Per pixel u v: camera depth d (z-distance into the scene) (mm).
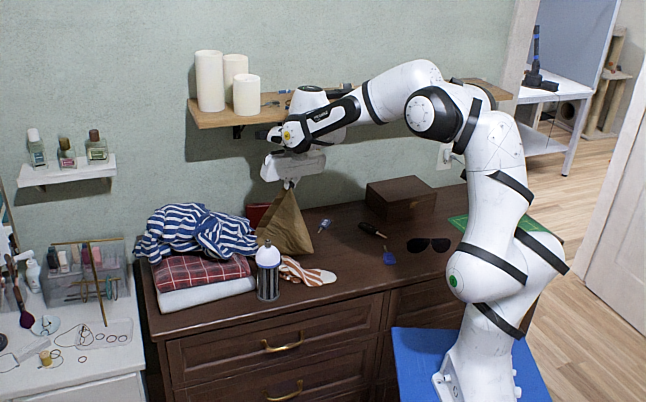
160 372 1959
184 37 1420
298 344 1403
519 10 1774
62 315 1426
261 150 1678
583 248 2877
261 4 1458
